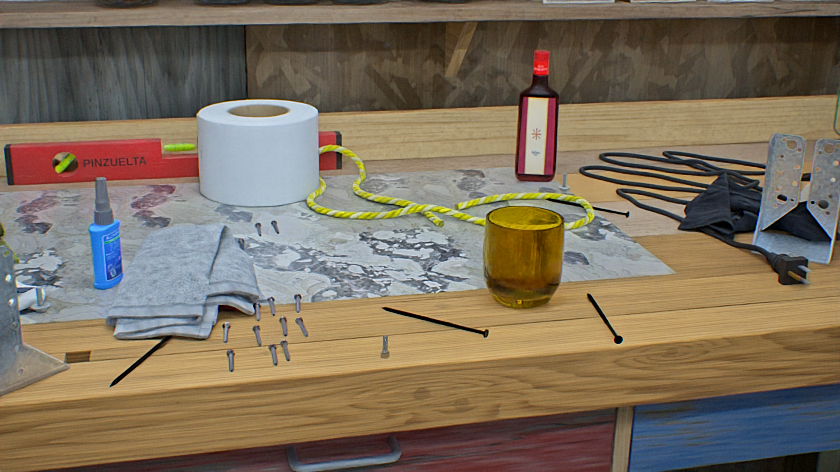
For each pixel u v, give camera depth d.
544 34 1.562
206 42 1.446
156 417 0.829
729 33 1.636
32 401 0.801
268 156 1.257
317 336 0.922
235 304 0.946
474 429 1.025
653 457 1.091
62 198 1.296
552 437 1.051
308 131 1.286
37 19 1.257
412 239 1.172
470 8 1.383
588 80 1.604
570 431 1.054
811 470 1.767
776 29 1.654
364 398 0.870
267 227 1.203
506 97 1.581
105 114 1.444
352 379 0.861
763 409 1.106
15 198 1.292
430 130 1.505
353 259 1.107
